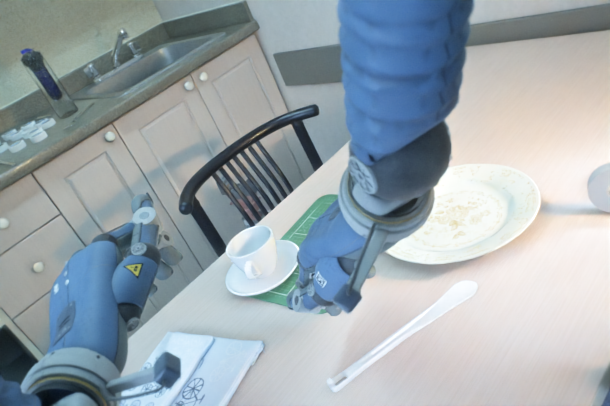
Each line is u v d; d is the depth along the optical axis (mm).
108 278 580
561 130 986
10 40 2064
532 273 727
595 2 1262
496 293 721
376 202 454
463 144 1078
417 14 289
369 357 703
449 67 335
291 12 1910
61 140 1613
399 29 301
